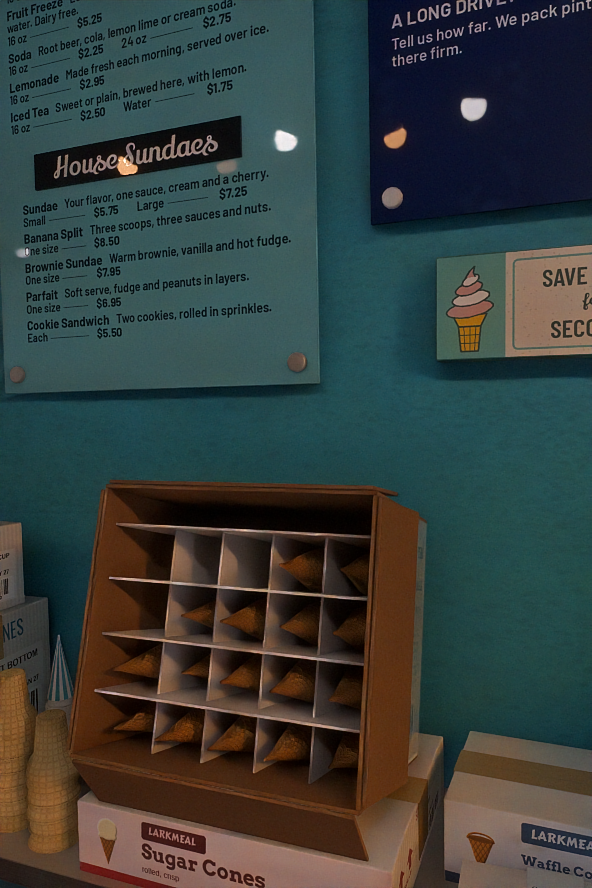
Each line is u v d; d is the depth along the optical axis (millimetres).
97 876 715
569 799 689
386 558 629
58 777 755
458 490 846
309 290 876
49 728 760
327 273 892
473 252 825
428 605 867
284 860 636
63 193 1004
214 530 708
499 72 781
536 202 774
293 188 876
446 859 696
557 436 802
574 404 794
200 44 913
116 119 965
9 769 792
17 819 798
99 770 669
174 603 743
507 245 811
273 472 935
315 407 908
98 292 991
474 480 839
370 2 829
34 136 1017
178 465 988
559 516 806
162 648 725
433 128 810
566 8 752
